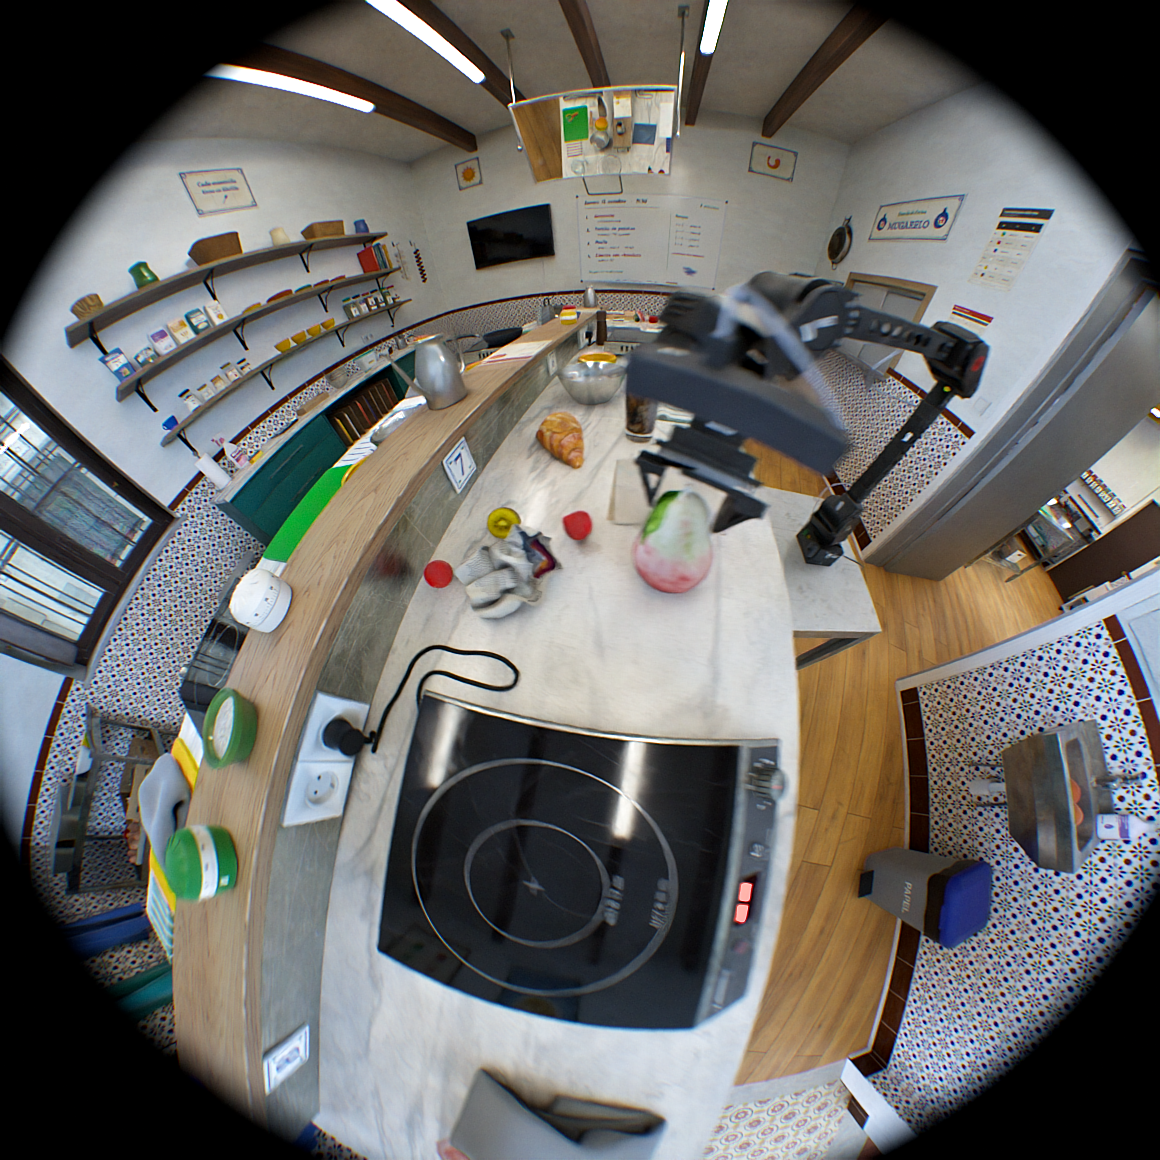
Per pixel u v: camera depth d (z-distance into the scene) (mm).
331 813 173
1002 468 480
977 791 336
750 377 107
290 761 137
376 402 1670
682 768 192
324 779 183
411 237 1290
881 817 667
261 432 983
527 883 143
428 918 115
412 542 341
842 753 875
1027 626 949
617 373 616
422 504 347
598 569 370
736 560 371
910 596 1259
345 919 122
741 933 115
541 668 305
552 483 463
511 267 1873
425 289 1828
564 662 308
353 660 249
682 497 249
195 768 159
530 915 127
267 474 927
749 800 178
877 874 483
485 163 848
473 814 172
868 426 1271
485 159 812
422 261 1581
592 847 161
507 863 151
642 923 122
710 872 142
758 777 188
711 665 299
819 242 1065
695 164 801
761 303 70
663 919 123
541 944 112
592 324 1050
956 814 403
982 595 1195
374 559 275
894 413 1014
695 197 1070
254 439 949
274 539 442
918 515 957
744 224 1181
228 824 79
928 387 722
